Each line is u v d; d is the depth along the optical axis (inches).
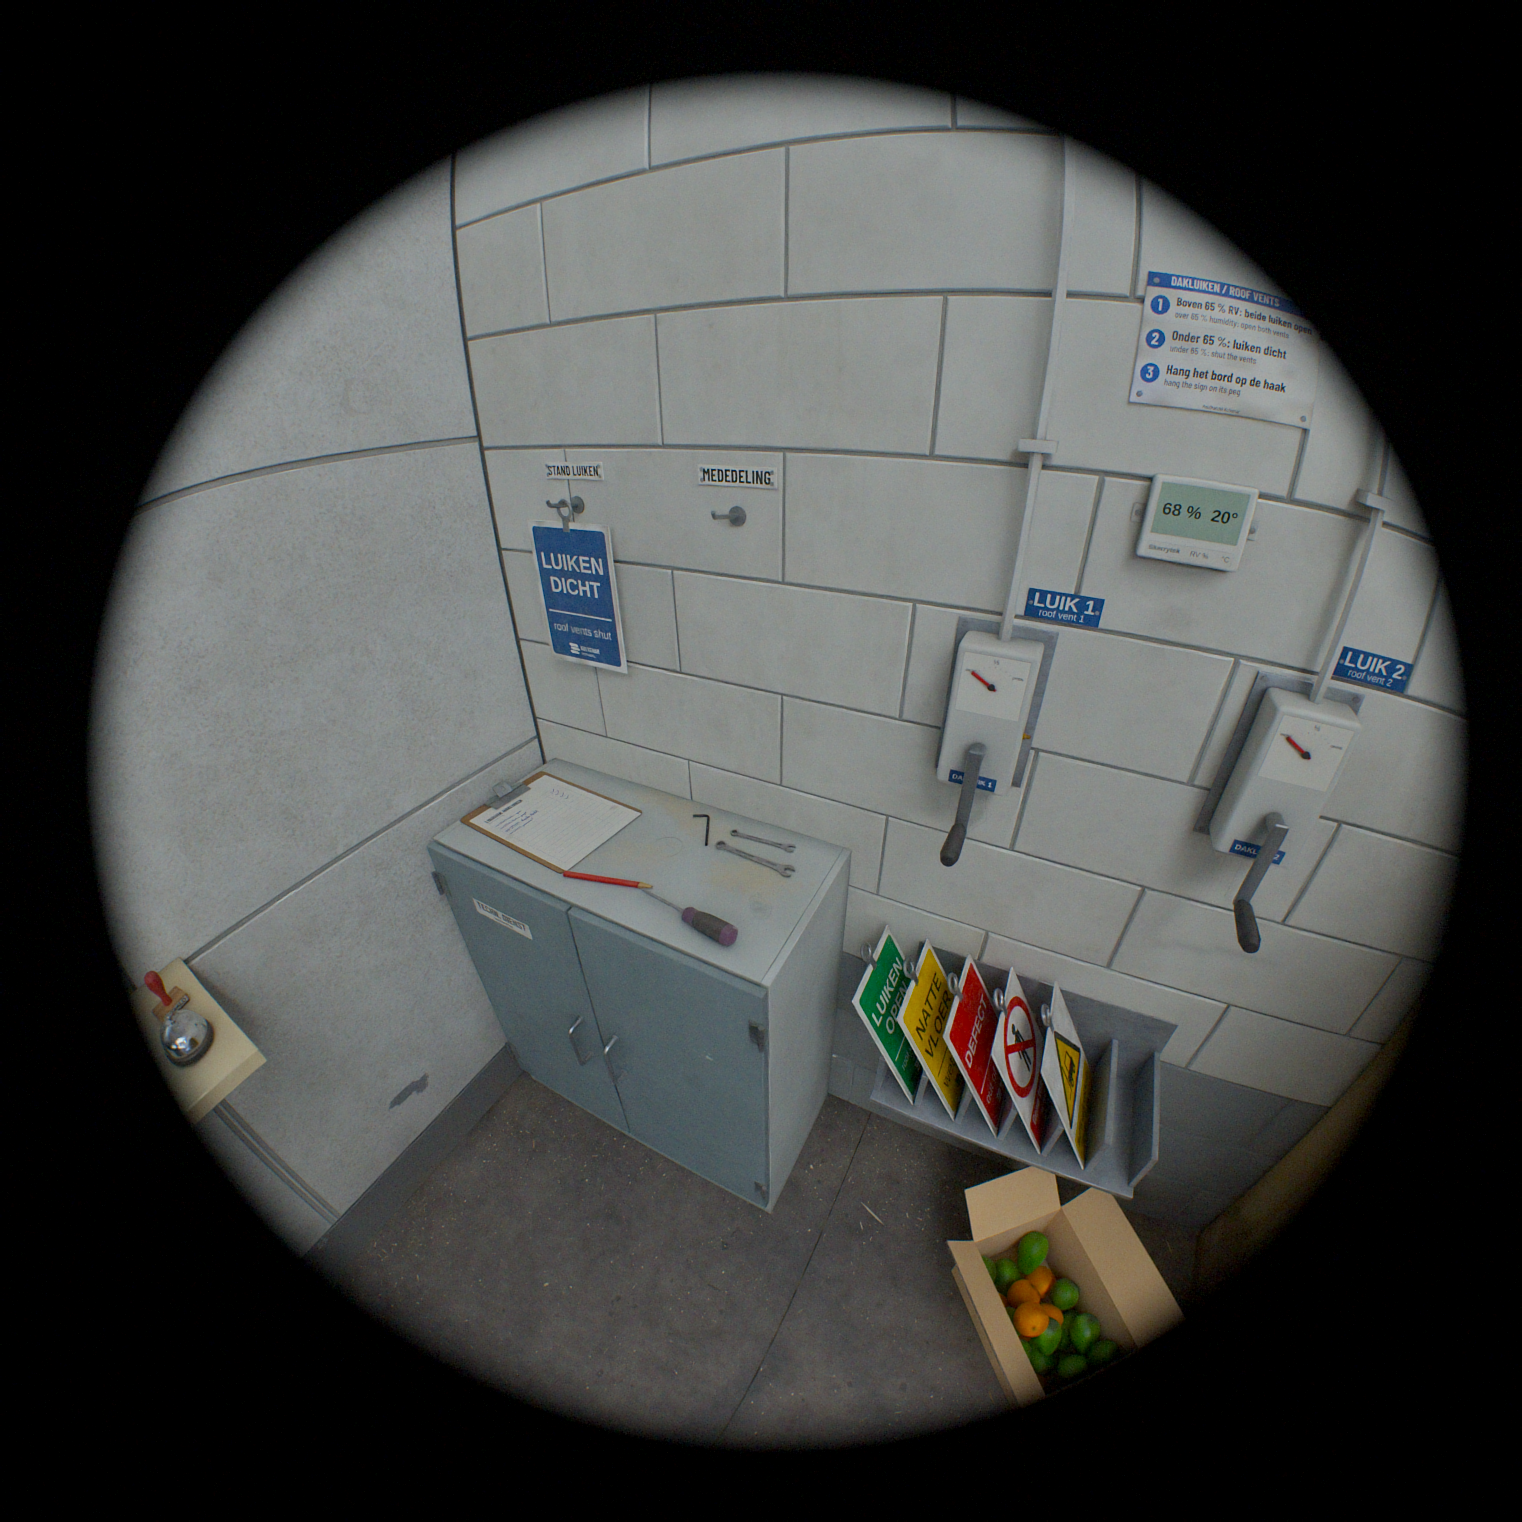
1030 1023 43.50
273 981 38.00
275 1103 38.97
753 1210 54.14
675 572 41.45
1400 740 26.03
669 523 39.76
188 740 30.47
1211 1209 47.40
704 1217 53.49
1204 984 37.74
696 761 49.54
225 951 34.51
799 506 35.27
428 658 44.54
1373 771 27.37
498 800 50.89
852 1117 62.32
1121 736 33.10
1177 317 22.87
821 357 30.67
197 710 30.64
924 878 44.32
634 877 43.27
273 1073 38.67
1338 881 30.65
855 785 43.13
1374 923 30.47
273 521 32.03
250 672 33.07
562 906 40.97
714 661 43.55
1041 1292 45.04
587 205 31.44
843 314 29.13
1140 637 30.43
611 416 37.80
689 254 30.72
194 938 32.45
